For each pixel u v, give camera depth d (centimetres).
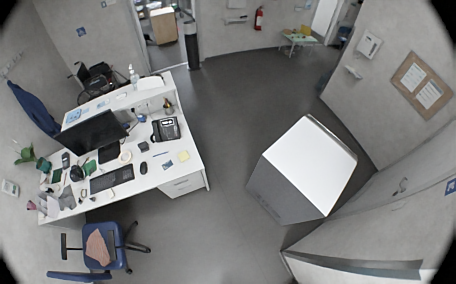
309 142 113.3
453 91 57.3
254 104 253.4
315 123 123.9
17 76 82.2
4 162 61.2
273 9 270.4
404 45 94.9
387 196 88.0
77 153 101.9
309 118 126.6
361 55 155.2
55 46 152.7
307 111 249.1
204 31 267.9
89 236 103.2
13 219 54.7
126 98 112.7
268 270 132.7
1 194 50.7
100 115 89.4
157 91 115.8
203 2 219.0
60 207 88.2
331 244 87.7
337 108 231.6
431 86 81.3
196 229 156.6
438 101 77.7
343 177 97.6
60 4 112.1
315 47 398.6
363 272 42.0
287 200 115.1
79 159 116.4
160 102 139.9
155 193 176.2
